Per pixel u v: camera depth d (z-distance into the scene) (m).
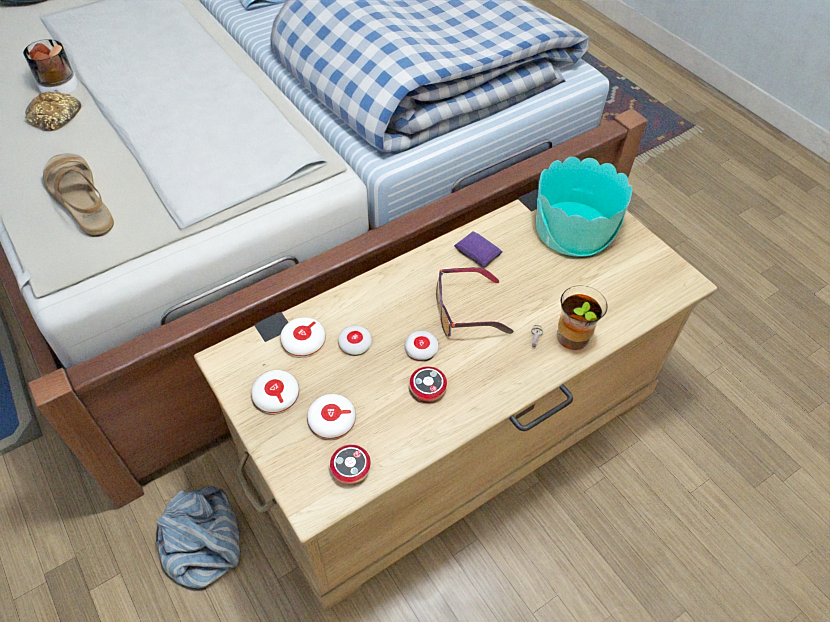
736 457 1.743
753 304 2.040
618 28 2.927
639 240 1.538
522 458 1.572
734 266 2.129
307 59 1.617
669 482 1.699
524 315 1.407
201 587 1.517
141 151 1.514
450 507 1.516
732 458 1.741
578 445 1.755
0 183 1.459
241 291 1.439
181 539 1.541
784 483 1.703
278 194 1.454
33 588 1.524
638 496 1.676
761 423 1.802
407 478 1.195
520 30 1.626
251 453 1.215
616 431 1.781
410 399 1.285
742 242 2.191
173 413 1.530
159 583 1.535
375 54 1.522
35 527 1.606
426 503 1.406
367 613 1.505
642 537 1.616
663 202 2.294
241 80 1.656
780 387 1.869
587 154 1.748
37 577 1.539
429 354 1.328
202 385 1.521
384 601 1.520
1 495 1.651
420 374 1.292
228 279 1.446
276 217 1.431
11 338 1.918
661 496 1.677
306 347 1.326
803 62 2.362
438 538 1.606
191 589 1.529
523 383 1.310
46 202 1.427
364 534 1.323
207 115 1.596
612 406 1.705
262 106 1.602
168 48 1.750
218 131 1.562
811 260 2.149
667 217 2.252
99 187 1.456
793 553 1.599
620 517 1.644
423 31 1.602
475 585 1.544
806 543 1.614
